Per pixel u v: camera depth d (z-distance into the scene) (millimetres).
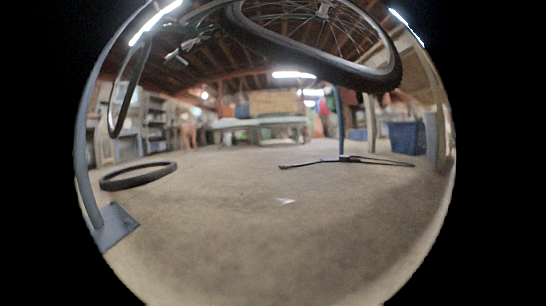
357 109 6326
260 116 2807
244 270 95
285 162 699
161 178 444
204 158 1072
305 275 80
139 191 266
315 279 70
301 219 193
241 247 135
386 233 85
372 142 712
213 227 177
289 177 435
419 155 370
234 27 154
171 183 389
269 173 505
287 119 2049
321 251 111
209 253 116
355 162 533
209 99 4835
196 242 133
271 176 463
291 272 88
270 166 627
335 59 159
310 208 224
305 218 194
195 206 244
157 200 240
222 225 185
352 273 57
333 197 250
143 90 1729
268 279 81
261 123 2063
